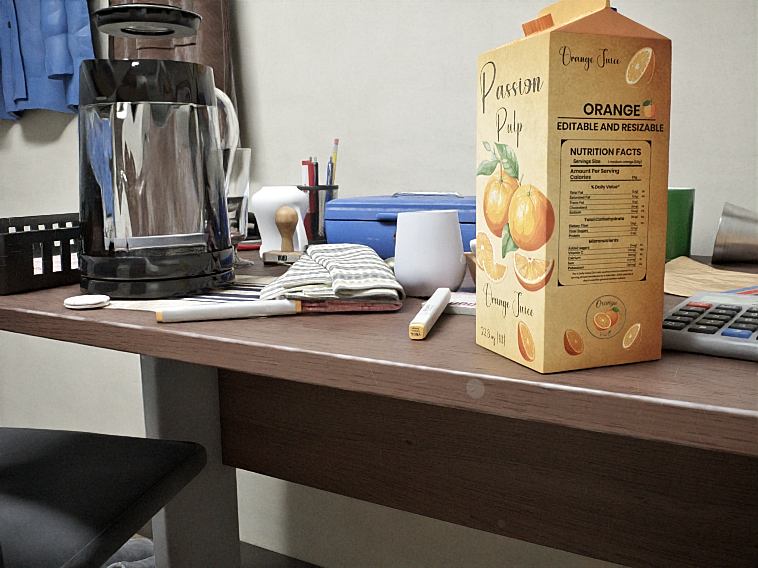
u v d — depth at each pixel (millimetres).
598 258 443
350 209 1014
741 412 372
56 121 1688
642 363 464
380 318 616
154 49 1408
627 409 402
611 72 428
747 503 883
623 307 454
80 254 733
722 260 917
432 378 463
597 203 437
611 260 446
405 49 1208
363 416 1159
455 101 1176
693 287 739
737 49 960
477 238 510
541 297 437
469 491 1081
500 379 439
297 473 1247
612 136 434
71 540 795
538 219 433
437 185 1214
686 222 900
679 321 514
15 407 1941
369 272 648
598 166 434
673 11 993
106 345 622
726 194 993
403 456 1132
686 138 1009
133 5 709
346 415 1176
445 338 540
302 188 1182
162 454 1040
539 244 434
